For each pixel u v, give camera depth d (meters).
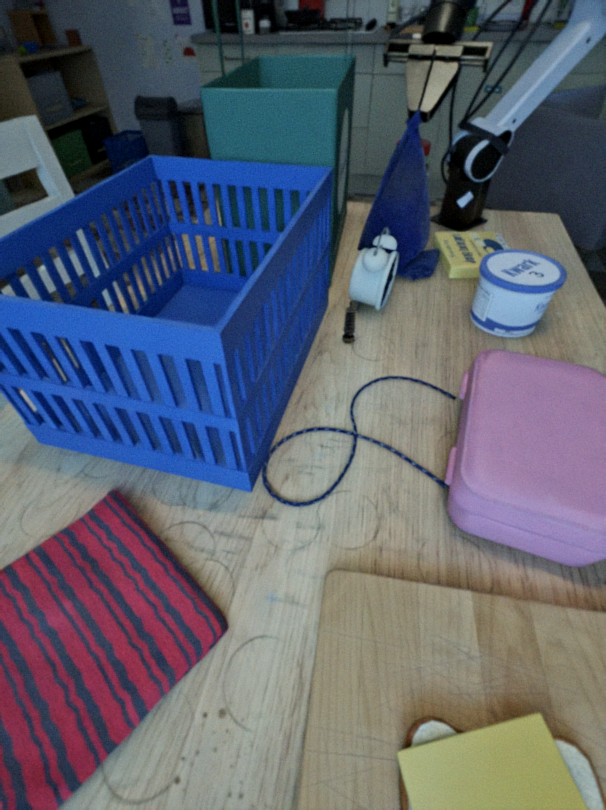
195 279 0.681
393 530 0.381
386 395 0.506
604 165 1.581
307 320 0.529
